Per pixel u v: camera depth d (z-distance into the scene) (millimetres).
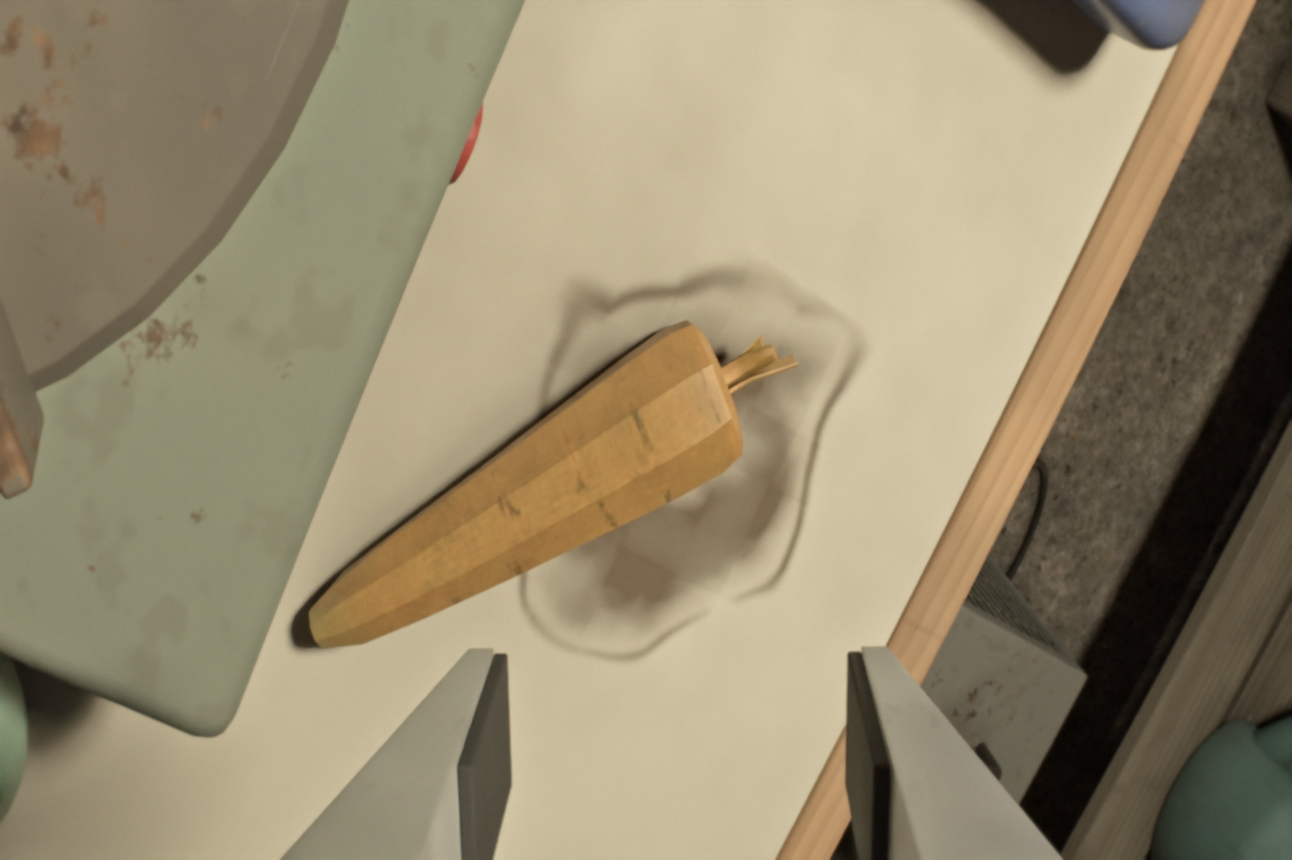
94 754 368
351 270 267
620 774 419
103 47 239
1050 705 1196
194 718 287
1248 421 1583
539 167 353
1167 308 1497
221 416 268
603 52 348
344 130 258
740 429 361
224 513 274
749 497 400
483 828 171
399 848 144
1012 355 412
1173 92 398
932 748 163
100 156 244
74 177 244
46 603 269
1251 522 1323
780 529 407
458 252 354
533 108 348
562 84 348
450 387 365
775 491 402
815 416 399
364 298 269
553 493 353
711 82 359
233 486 273
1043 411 421
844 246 384
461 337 361
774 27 359
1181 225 1468
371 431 362
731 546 404
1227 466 1595
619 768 418
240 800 385
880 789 162
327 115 256
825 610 421
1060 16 381
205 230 253
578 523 357
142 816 378
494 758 181
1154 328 1500
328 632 362
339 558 371
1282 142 1473
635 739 416
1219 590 1334
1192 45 395
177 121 246
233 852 390
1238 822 1317
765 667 421
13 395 238
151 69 242
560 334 369
